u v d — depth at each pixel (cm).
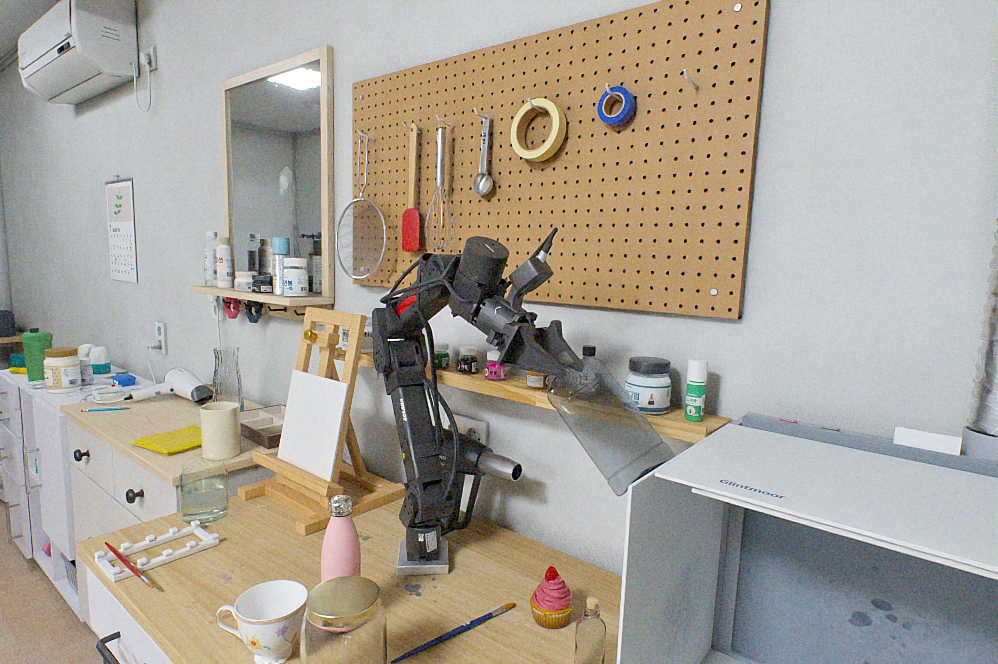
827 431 69.6
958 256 69.0
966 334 69.1
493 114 109.6
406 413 99.4
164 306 221.1
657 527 59.7
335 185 145.9
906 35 70.4
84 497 164.9
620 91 90.4
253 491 124.3
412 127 120.6
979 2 65.9
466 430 122.1
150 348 233.7
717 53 82.8
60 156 287.9
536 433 111.7
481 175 110.7
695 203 86.6
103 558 97.0
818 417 80.1
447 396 126.6
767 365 83.8
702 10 83.7
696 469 58.6
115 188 241.8
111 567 94.8
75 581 195.8
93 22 204.4
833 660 71.0
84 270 278.9
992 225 66.8
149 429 150.0
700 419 84.7
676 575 65.9
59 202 295.4
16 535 231.5
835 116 75.8
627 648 57.1
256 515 116.7
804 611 72.6
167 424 154.7
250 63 166.9
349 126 140.4
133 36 214.3
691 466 59.5
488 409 119.2
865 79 73.4
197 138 192.0
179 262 209.1
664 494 60.2
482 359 119.1
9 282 379.5
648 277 92.4
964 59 67.1
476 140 112.8
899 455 64.8
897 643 66.5
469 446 106.1
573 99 98.4
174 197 207.2
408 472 98.5
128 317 246.5
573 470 107.0
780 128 80.1
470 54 112.0
